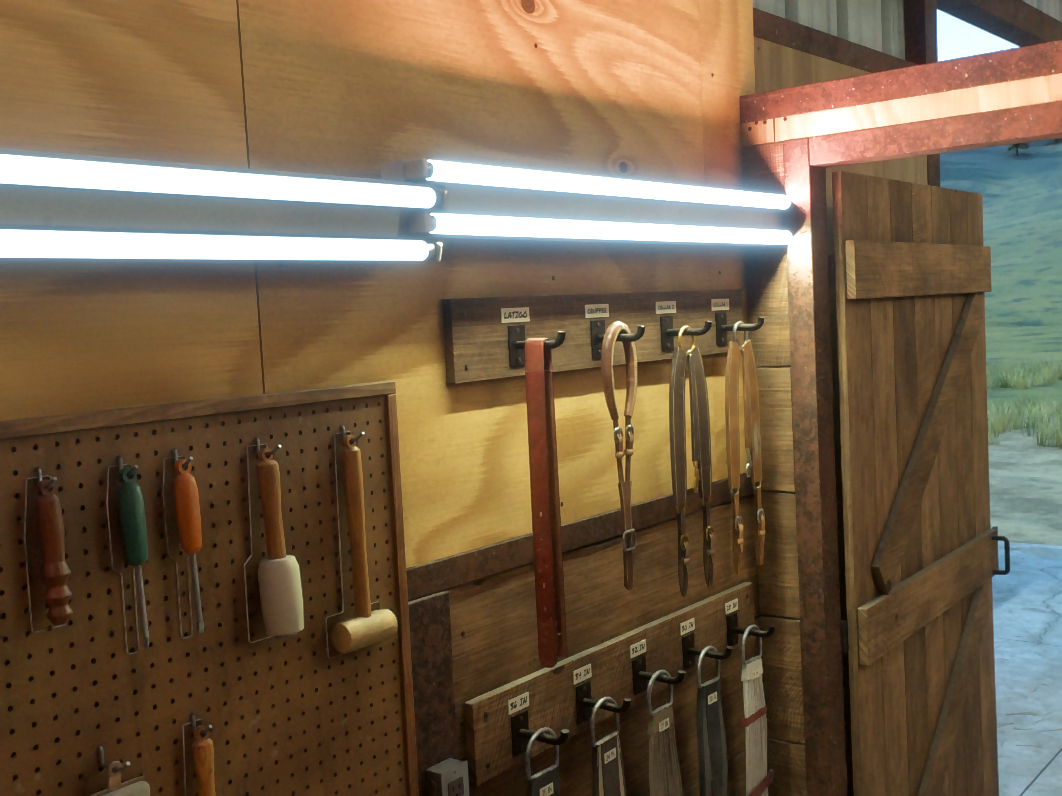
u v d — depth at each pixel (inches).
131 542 55.67
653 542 95.24
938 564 123.56
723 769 98.28
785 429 106.06
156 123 59.53
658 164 95.71
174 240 55.53
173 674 58.84
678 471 93.00
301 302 66.78
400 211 67.46
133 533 55.63
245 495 62.20
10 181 48.94
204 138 61.75
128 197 53.95
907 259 115.95
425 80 74.59
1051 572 313.16
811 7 123.03
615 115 90.94
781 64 112.44
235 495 61.70
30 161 49.32
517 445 81.77
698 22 100.49
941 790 123.65
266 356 64.86
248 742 62.42
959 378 129.08
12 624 52.46
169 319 60.11
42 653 53.54
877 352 111.98
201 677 60.12
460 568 76.97
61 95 55.61
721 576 103.79
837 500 122.58
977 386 137.21
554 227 77.52
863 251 106.79
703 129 101.31
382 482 69.93
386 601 70.21
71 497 54.58
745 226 99.40
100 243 52.53
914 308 120.31
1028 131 91.73
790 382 105.39
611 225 82.75
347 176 69.48
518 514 81.87
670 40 97.05
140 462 57.35
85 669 55.17
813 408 104.18
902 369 117.39
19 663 52.72
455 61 76.77
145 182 53.44
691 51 99.63
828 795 106.45
